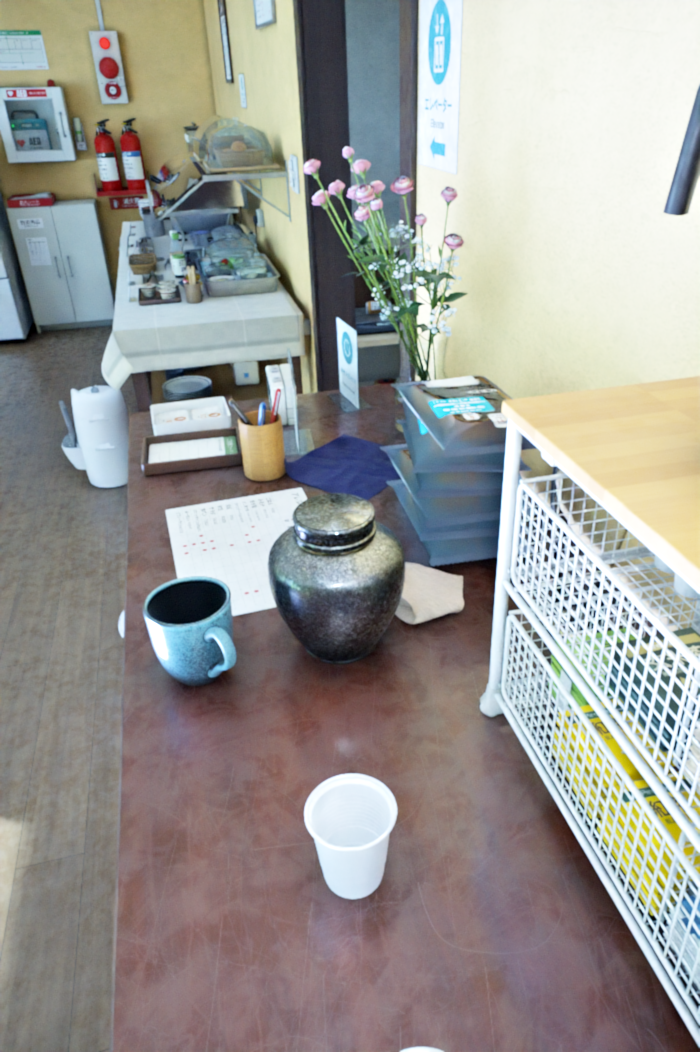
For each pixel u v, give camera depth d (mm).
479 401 998
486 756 721
